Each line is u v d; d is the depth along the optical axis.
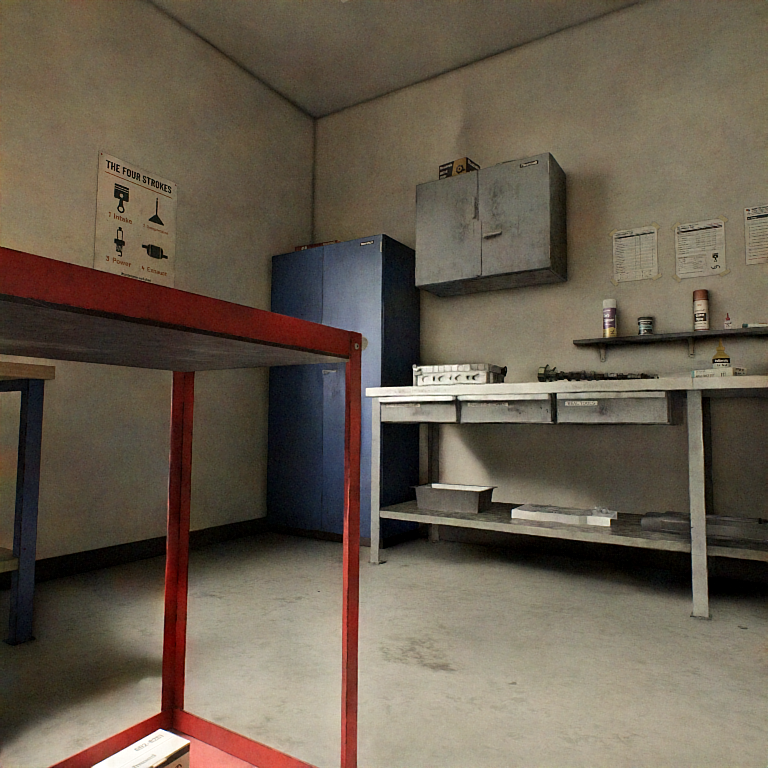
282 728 1.325
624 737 1.299
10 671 1.614
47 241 2.581
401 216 3.794
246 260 3.624
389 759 1.207
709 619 2.089
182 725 1.058
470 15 3.163
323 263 3.531
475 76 3.563
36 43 2.567
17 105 2.490
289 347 0.763
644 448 2.904
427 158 3.714
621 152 3.058
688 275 2.842
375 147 3.947
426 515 2.760
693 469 2.155
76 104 2.715
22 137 2.504
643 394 2.211
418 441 3.593
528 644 1.844
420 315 3.666
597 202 3.110
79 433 2.677
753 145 2.731
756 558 2.036
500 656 1.747
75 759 0.918
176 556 1.098
